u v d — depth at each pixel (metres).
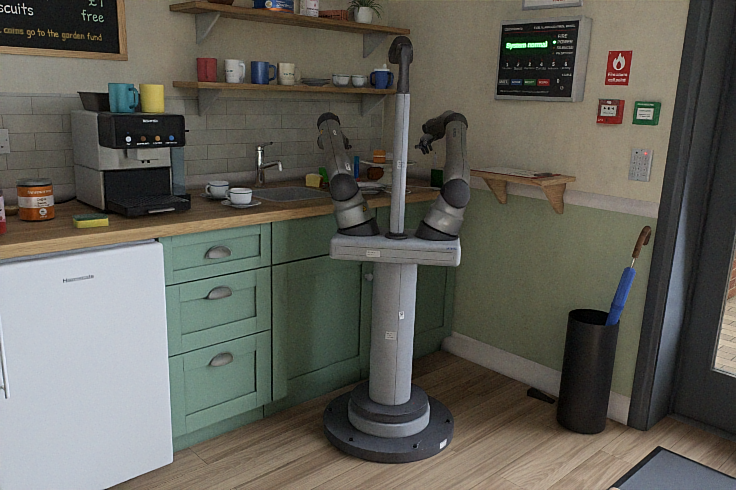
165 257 2.102
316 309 2.630
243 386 2.447
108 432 2.028
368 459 2.343
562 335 2.853
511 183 2.925
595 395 2.539
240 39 2.791
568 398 2.592
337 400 2.698
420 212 2.950
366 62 3.322
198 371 2.291
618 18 2.467
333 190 2.358
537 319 2.939
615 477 2.297
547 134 2.764
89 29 2.343
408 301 2.393
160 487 2.150
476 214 3.112
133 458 2.109
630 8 2.428
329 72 3.167
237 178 2.903
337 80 3.046
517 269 2.981
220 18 2.706
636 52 2.435
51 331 1.840
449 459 2.374
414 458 2.346
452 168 2.359
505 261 3.025
